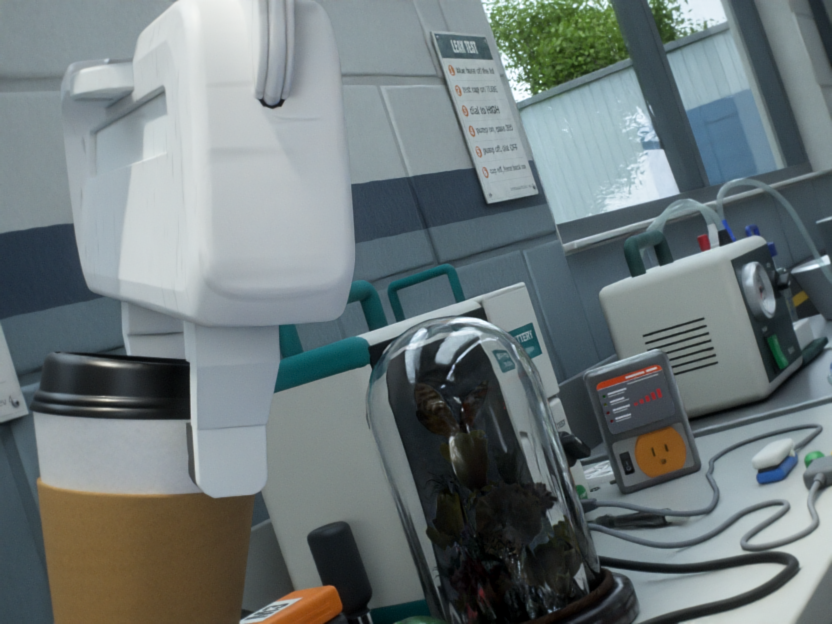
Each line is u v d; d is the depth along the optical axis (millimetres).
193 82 274
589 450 1149
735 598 753
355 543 917
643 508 1008
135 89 335
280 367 969
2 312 917
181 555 342
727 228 1799
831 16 4277
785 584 767
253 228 275
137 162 337
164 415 337
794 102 3755
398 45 1552
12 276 935
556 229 1787
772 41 3760
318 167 281
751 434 1323
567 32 46272
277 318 282
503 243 1636
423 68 1590
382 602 956
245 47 278
